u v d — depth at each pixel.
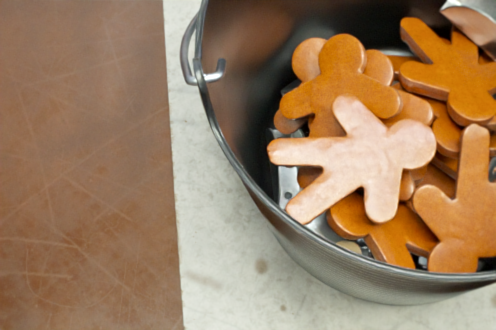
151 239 1.640
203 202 0.761
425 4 0.755
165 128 1.726
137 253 1.630
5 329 1.578
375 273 0.531
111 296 1.600
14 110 1.749
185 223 0.754
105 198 1.673
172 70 0.811
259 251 0.744
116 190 1.679
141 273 1.616
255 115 0.740
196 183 0.768
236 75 0.666
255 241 0.747
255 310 0.724
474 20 0.702
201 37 0.567
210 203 0.761
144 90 1.759
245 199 0.762
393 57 0.758
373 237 0.659
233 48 0.647
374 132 0.654
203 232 0.751
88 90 1.762
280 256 0.742
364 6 0.757
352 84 0.682
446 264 0.657
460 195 0.653
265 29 0.695
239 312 0.724
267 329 0.718
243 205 0.760
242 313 0.724
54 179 1.690
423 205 0.652
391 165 0.647
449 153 0.676
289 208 0.647
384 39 0.801
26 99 1.757
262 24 0.686
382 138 0.653
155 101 1.749
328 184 0.648
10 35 1.817
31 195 1.678
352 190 0.646
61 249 1.636
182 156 0.778
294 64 0.740
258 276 0.735
